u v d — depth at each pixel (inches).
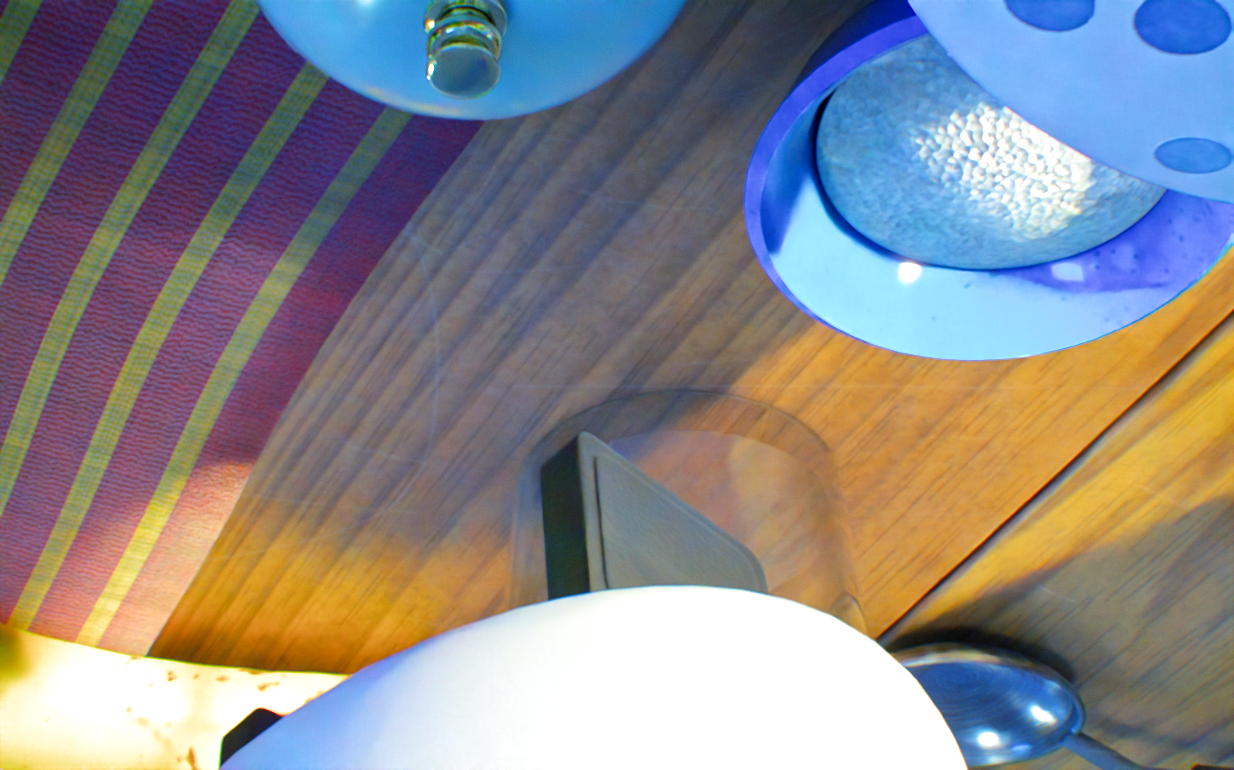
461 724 5.23
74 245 14.85
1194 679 19.25
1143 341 15.79
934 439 16.64
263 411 16.20
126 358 15.74
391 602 18.23
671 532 6.62
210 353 15.70
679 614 5.43
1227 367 16.02
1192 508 17.32
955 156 12.98
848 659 5.42
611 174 14.52
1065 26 8.78
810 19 13.51
